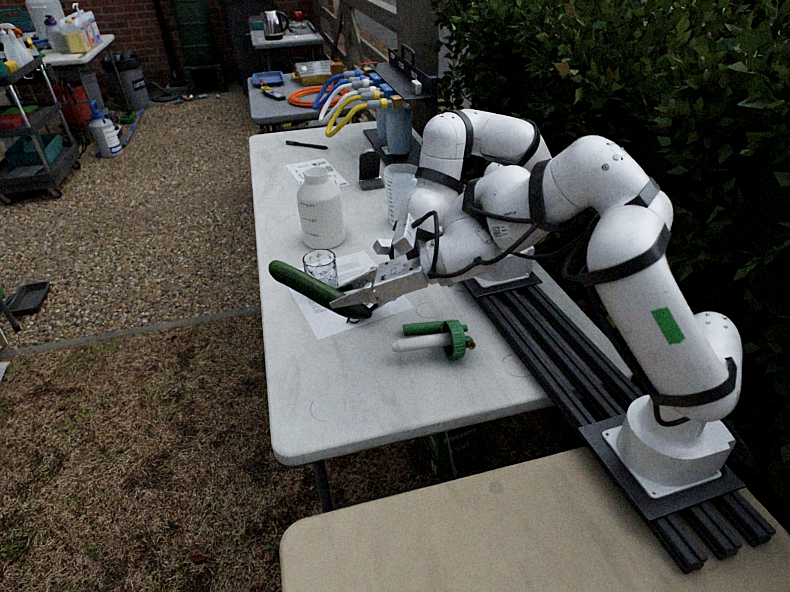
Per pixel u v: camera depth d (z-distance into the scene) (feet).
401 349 3.383
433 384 3.322
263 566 4.793
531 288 3.979
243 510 5.265
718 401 1.873
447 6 6.734
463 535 2.494
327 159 6.650
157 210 11.135
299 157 6.746
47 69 12.083
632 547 2.417
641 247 1.752
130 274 9.062
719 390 1.843
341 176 6.169
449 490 2.695
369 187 5.806
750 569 2.317
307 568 2.392
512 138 2.877
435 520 2.562
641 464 2.529
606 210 2.019
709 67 3.004
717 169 3.213
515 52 5.647
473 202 2.476
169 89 19.298
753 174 3.197
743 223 3.328
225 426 6.177
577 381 3.200
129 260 9.460
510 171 2.335
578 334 3.537
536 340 3.609
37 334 7.769
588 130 4.442
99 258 9.548
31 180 11.311
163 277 8.937
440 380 3.349
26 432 6.217
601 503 2.604
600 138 2.006
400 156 6.546
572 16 4.402
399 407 3.173
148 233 10.295
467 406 3.160
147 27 18.750
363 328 3.813
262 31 15.496
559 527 2.510
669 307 1.774
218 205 11.238
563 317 3.680
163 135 15.348
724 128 3.204
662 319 1.793
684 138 3.318
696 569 2.311
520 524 2.529
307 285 2.800
